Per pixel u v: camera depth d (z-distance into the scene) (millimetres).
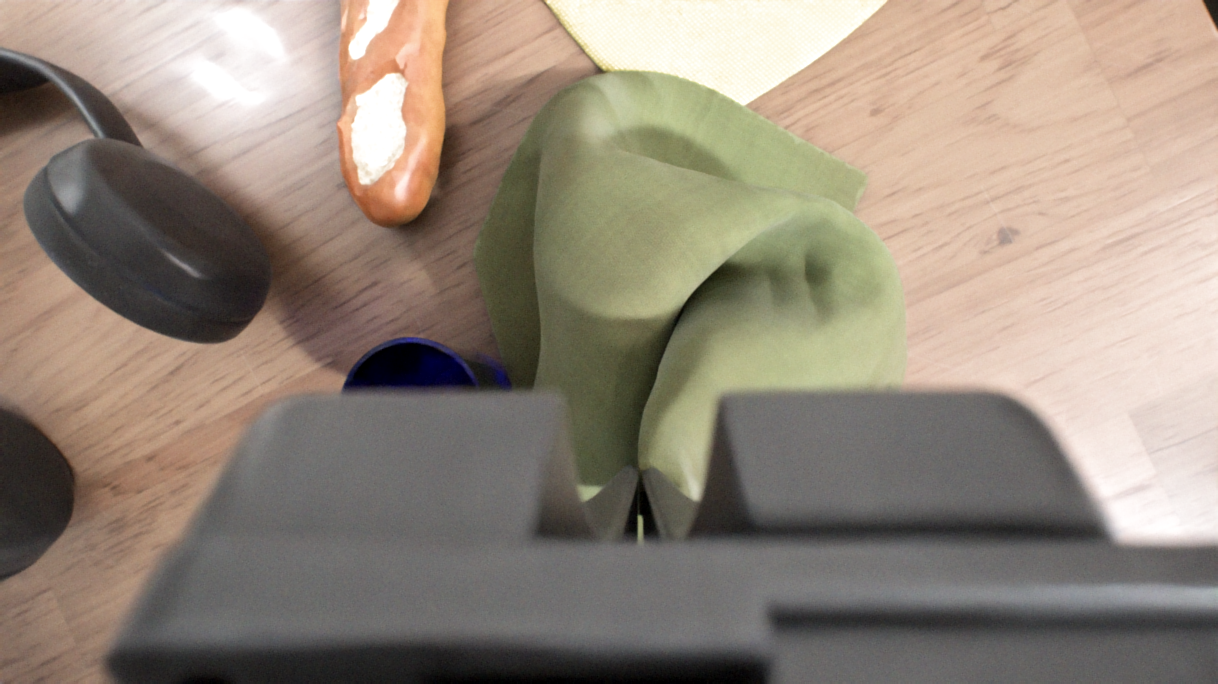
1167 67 237
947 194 246
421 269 269
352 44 244
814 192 250
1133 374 240
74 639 290
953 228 246
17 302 289
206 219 235
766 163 251
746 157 252
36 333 289
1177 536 240
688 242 182
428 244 268
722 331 177
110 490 286
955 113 245
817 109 251
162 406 283
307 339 275
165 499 284
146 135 281
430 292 269
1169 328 239
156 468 284
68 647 290
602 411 191
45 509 260
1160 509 240
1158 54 237
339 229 272
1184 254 238
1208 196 236
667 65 255
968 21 244
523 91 263
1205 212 237
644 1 255
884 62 248
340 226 272
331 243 273
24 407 290
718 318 183
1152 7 237
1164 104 237
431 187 258
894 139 248
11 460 264
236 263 233
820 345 183
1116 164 239
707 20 253
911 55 246
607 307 188
